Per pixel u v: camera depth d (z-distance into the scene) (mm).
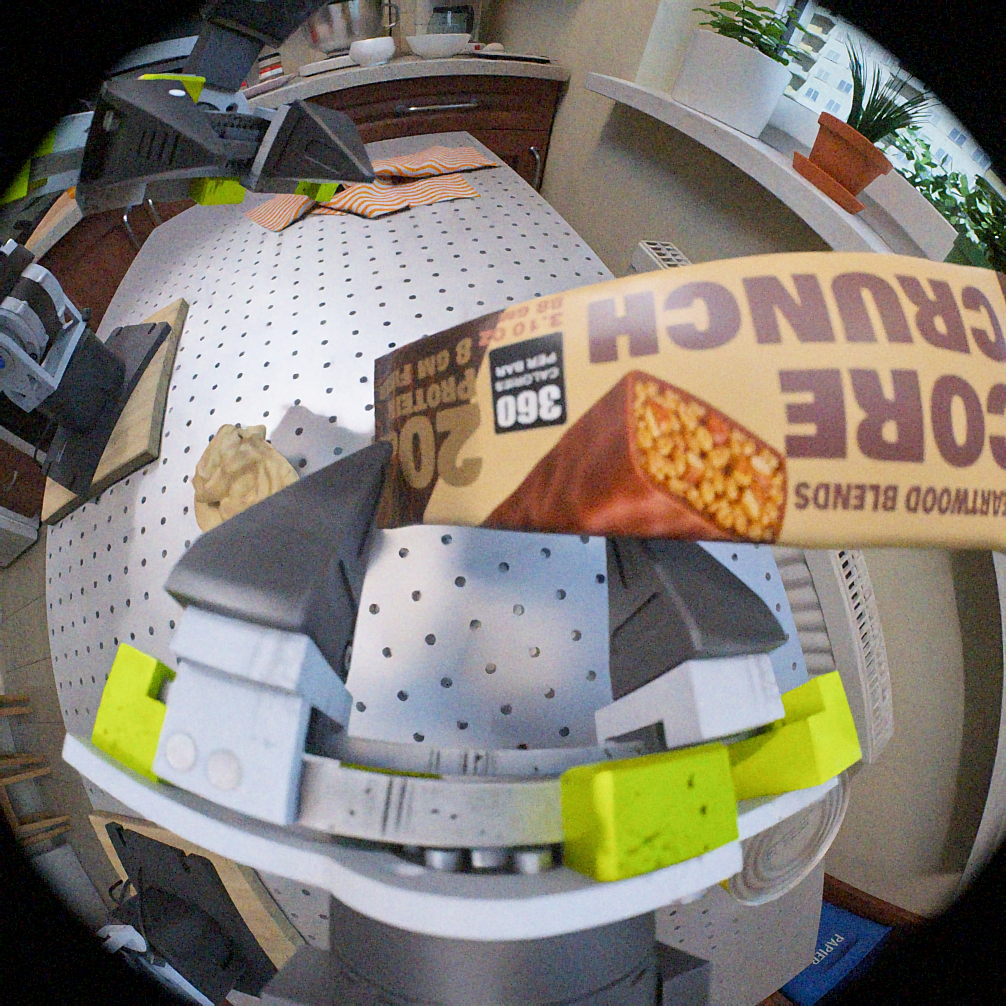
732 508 53
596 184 529
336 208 287
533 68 340
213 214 300
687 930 121
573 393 65
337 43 240
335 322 238
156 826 98
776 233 278
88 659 133
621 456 62
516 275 270
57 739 456
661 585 65
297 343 229
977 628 141
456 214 299
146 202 280
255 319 234
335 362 226
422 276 261
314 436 208
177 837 98
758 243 312
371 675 172
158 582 166
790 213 243
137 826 89
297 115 57
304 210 278
